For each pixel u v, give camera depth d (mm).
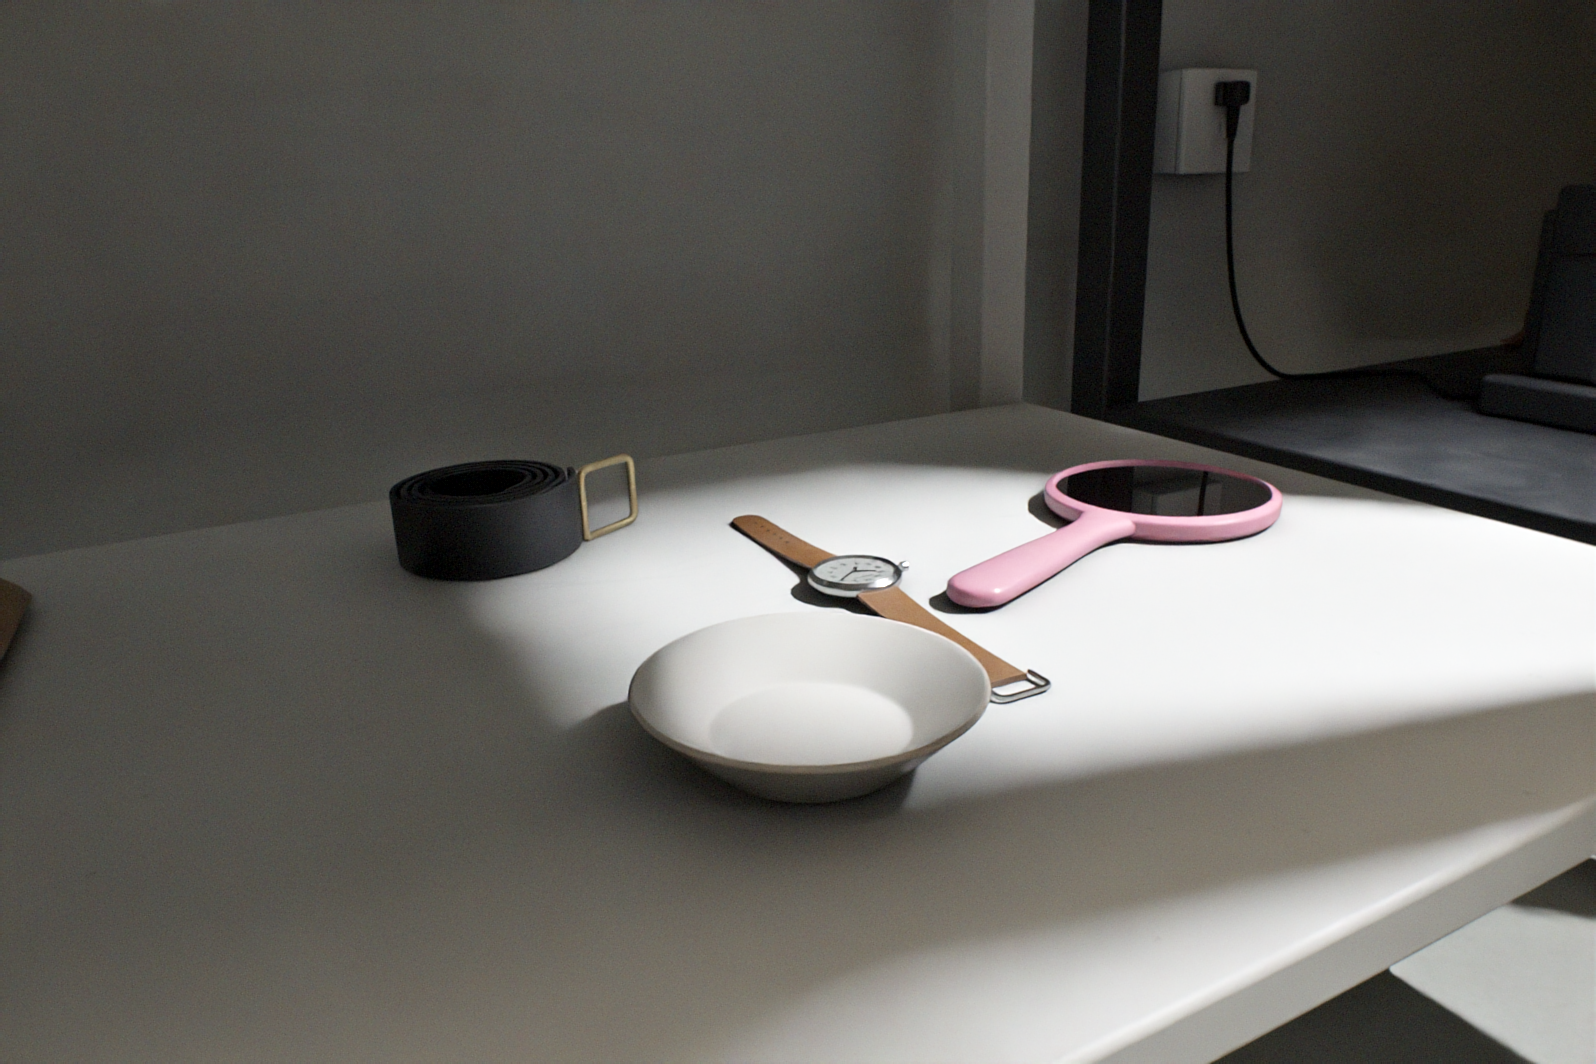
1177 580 479
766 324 852
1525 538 515
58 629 470
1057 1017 238
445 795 333
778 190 827
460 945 268
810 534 556
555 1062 231
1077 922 268
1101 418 915
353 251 705
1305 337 1135
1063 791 324
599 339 795
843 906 277
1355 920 265
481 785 338
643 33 752
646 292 802
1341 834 298
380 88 687
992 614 451
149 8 621
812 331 872
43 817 328
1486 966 559
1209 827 303
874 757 330
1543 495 643
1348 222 1120
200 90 644
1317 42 1036
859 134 845
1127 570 493
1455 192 1186
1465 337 1260
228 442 701
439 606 480
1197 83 936
